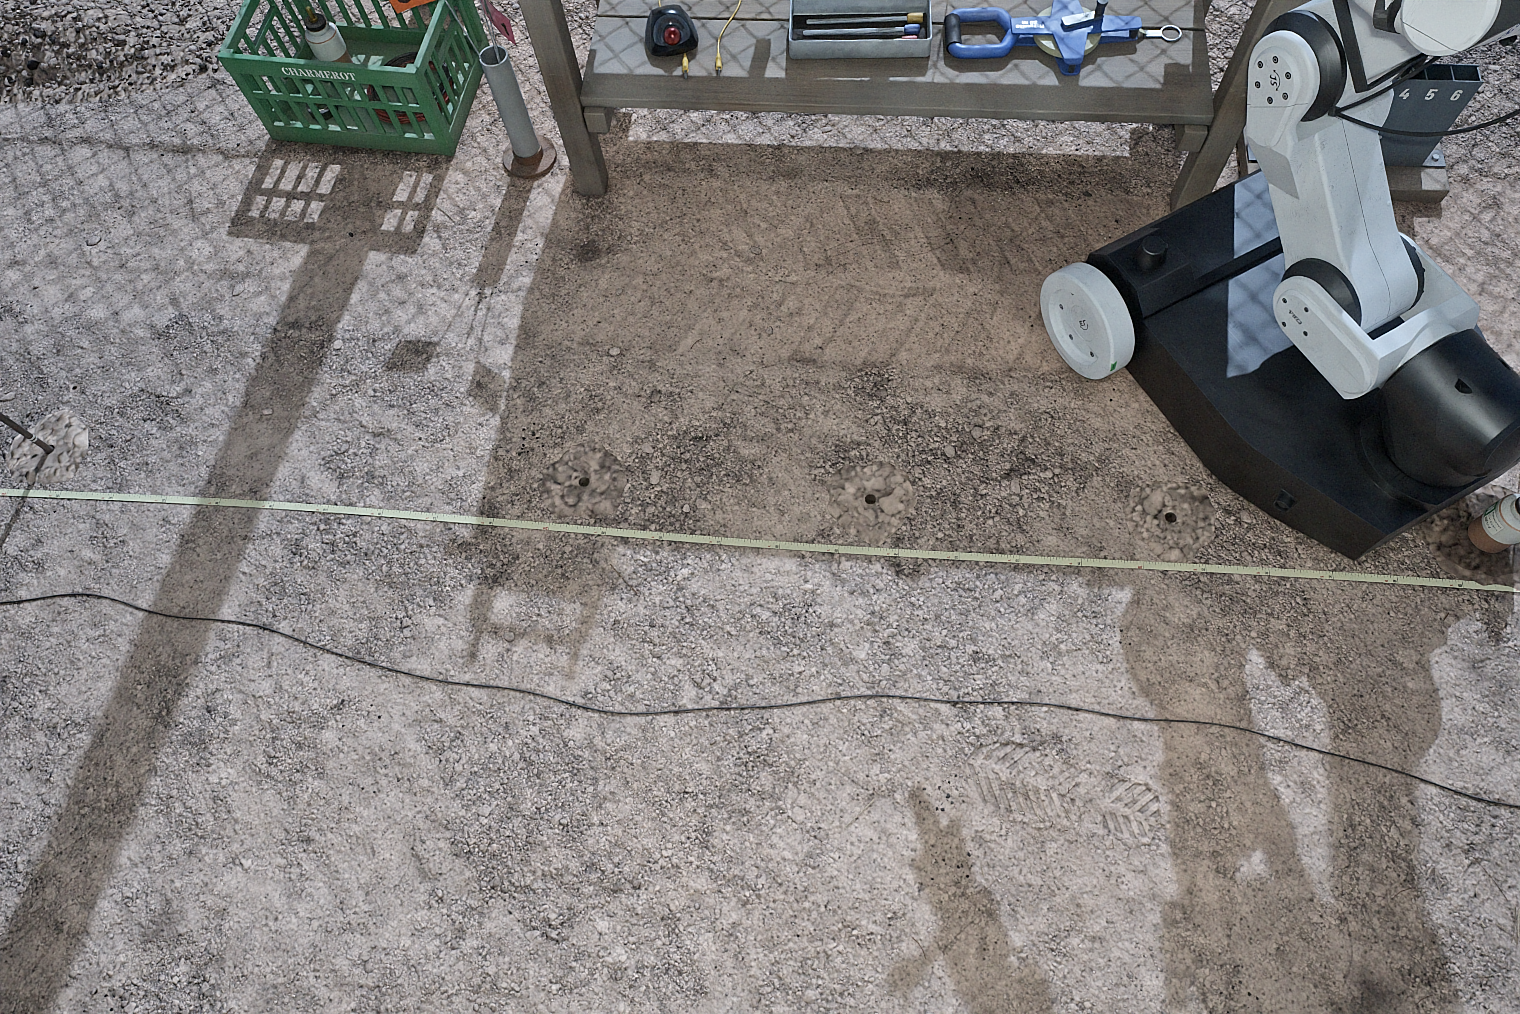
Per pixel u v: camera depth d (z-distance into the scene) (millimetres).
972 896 1508
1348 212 1463
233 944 1534
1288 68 1344
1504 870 1485
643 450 1831
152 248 2073
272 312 1994
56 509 1845
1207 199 1751
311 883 1563
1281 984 1441
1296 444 1584
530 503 1801
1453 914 1466
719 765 1603
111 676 1713
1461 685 1594
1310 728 1579
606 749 1622
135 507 1839
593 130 1891
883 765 1590
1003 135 2078
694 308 1948
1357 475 1558
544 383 1899
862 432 1824
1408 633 1630
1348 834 1516
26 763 1661
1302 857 1506
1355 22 1282
